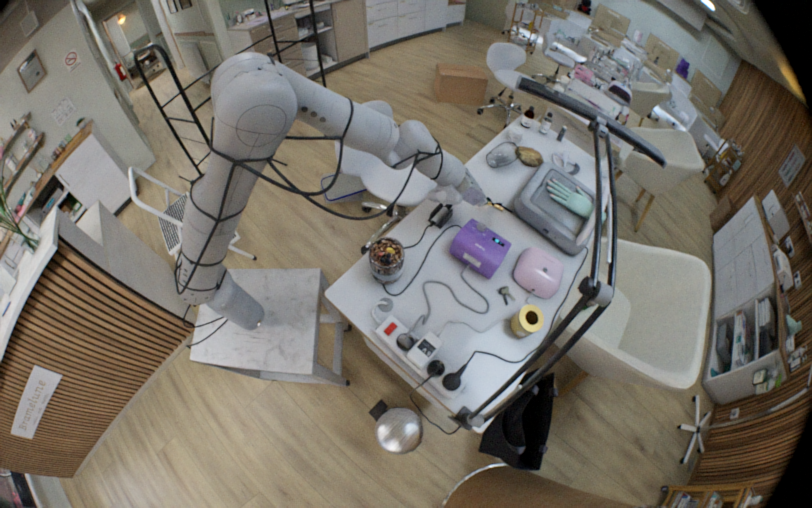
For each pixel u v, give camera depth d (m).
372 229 1.713
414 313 0.675
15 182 0.853
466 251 0.686
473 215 0.809
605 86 1.402
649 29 2.227
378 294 0.702
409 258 0.747
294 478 1.065
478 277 0.714
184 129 2.498
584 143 1.210
